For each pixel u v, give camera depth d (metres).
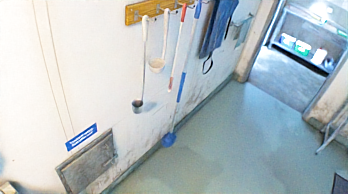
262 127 2.692
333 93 2.508
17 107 0.717
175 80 1.735
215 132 2.510
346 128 2.571
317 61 3.969
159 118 1.872
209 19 1.658
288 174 2.224
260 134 2.599
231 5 1.655
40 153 0.924
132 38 1.062
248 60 3.064
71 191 1.257
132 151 1.768
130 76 1.216
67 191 1.243
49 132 0.914
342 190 2.123
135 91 1.339
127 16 0.932
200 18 1.530
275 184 2.112
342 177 2.263
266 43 4.570
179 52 1.543
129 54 1.108
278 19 4.338
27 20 0.599
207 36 1.669
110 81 1.096
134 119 1.515
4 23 0.541
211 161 2.214
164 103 1.794
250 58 3.030
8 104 0.679
